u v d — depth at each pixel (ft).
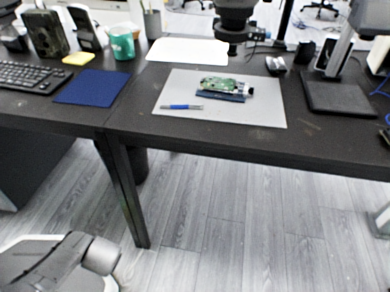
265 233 3.984
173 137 2.008
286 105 2.361
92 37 2.975
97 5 3.080
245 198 4.454
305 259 3.701
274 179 4.781
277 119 2.192
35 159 4.233
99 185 4.584
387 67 2.648
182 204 4.335
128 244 3.803
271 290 3.390
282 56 3.132
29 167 4.126
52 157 4.641
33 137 4.122
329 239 3.934
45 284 1.375
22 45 3.062
